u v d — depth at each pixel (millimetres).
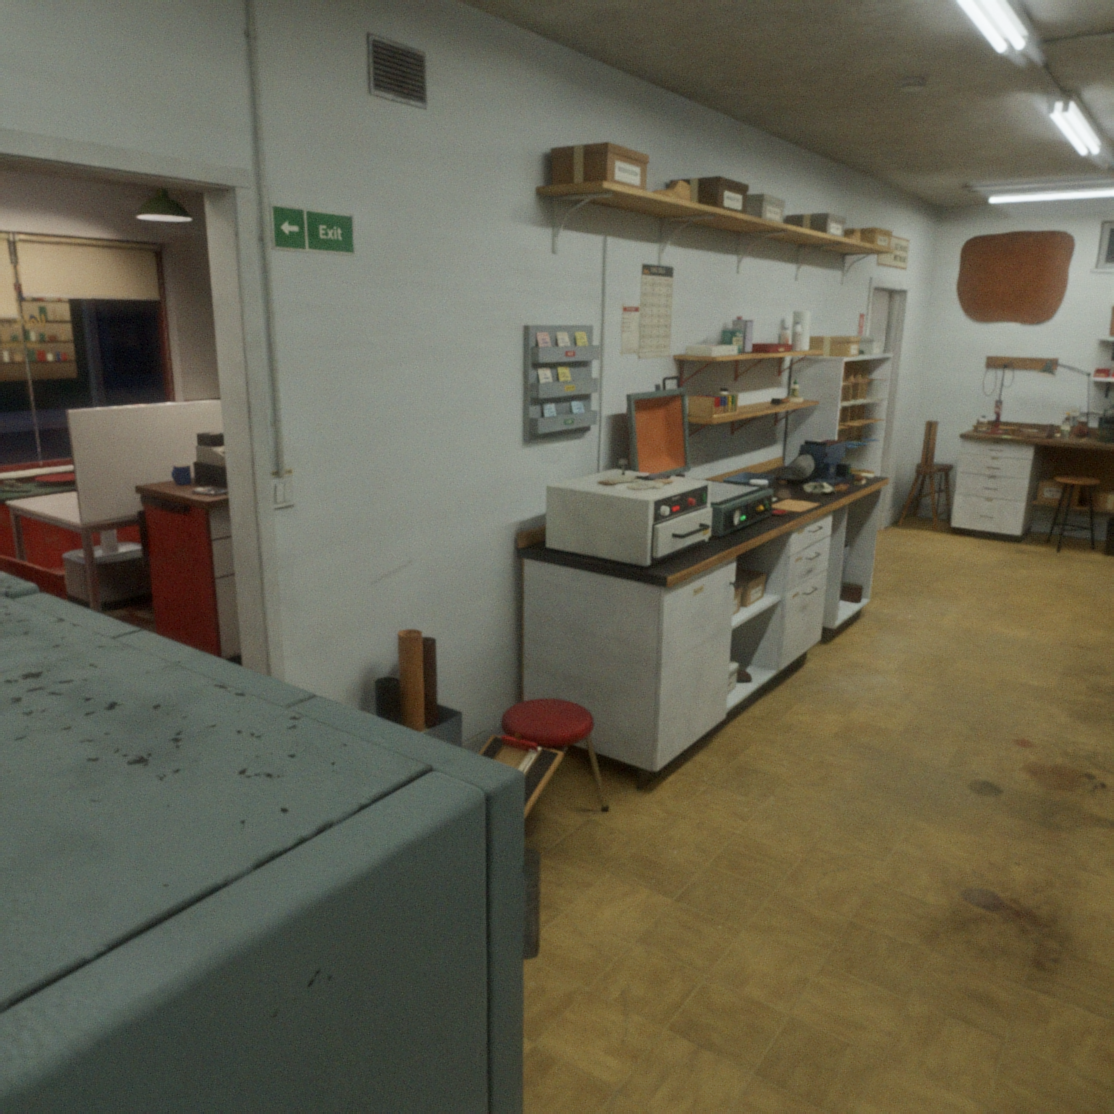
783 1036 2292
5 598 474
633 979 2483
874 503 5378
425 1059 285
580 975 2495
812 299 5754
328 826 269
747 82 3826
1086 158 5457
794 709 4224
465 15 2921
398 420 2965
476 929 297
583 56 3453
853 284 6335
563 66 3366
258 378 2491
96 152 2048
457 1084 303
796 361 5419
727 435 5044
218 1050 216
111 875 242
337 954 245
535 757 2968
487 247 3183
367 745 318
